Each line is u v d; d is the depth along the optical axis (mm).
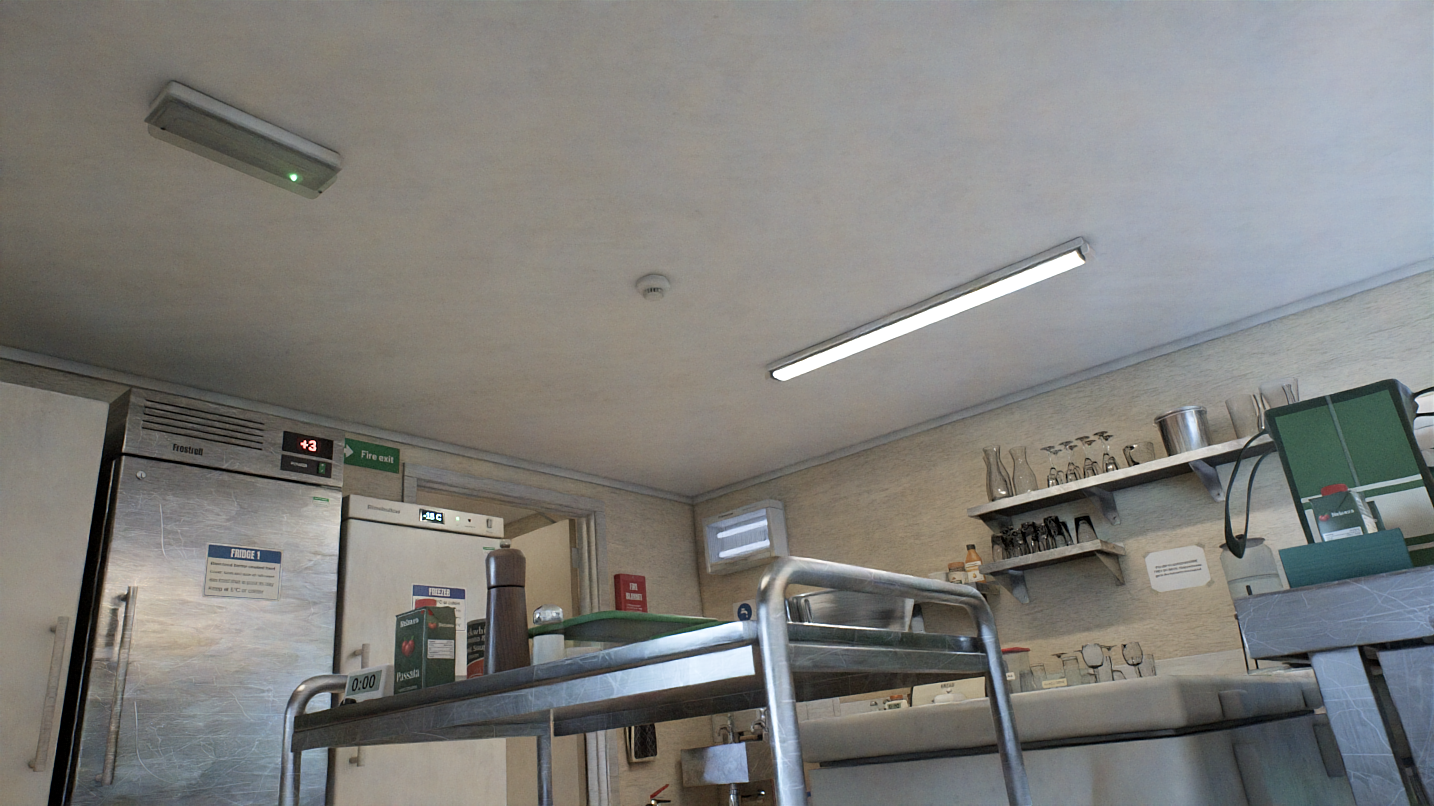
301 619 2665
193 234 2425
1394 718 3064
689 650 828
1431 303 3253
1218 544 3513
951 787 1193
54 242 2399
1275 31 2094
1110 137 2413
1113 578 3727
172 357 3061
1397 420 1216
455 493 4093
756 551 4745
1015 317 3404
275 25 1803
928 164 2447
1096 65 2143
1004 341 3603
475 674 1198
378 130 2116
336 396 3483
